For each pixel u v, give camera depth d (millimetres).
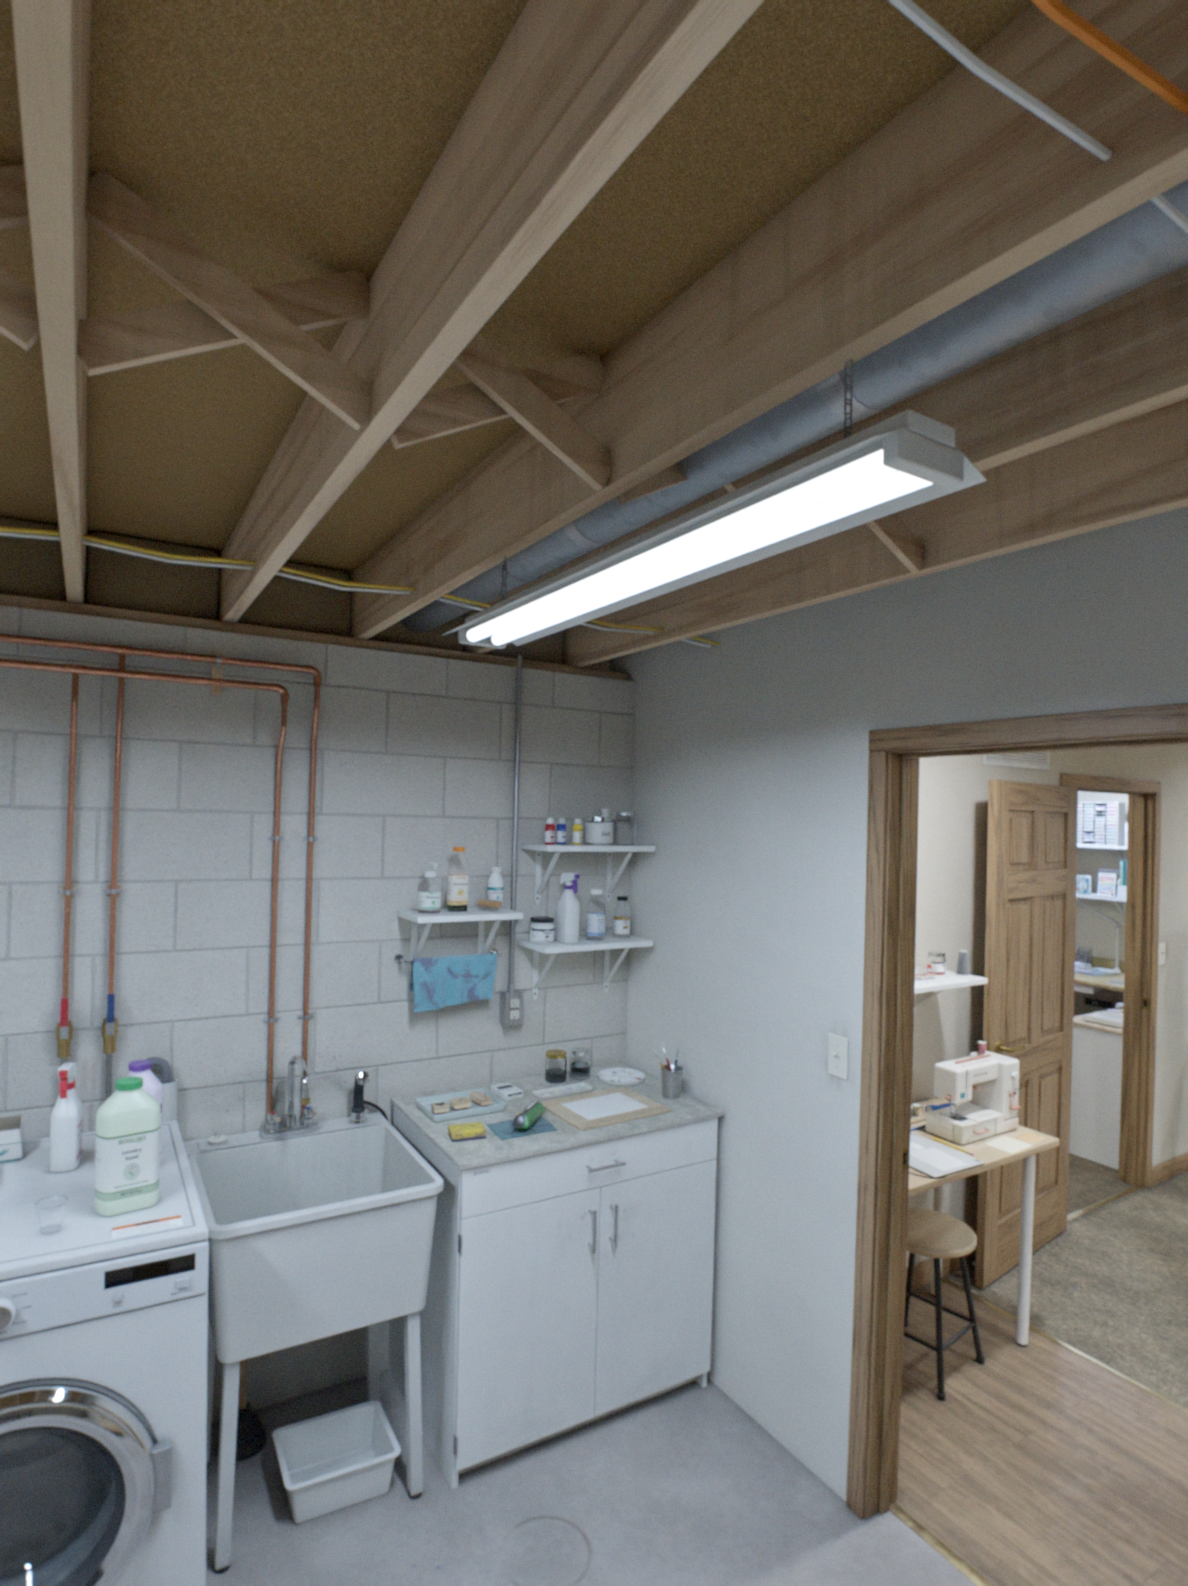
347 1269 2077
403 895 2754
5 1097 2188
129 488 2079
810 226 1018
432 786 2806
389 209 1082
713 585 2443
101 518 2304
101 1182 1724
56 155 693
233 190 1050
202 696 2442
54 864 2250
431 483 2015
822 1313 2320
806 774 2446
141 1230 1674
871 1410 2164
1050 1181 3654
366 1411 2381
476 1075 2886
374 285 1208
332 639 2685
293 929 2574
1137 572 1674
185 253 1068
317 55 852
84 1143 2094
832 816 2356
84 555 2233
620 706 3191
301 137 962
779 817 2536
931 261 865
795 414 1279
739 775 2698
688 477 1521
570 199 742
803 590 2132
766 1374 2498
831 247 987
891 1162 2198
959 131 838
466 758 2869
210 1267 1989
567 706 3072
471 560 1909
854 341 956
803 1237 2393
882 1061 2179
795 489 1010
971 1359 2838
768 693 2594
